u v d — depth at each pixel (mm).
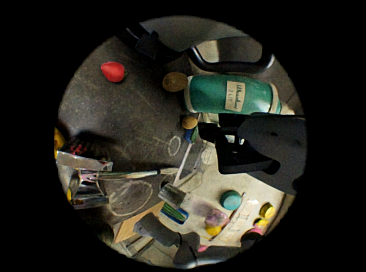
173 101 143
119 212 61
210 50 73
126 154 82
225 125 122
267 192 352
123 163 79
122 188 77
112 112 52
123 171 64
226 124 118
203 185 871
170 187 201
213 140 83
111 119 53
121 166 76
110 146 59
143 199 127
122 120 67
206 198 775
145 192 131
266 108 61
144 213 221
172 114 155
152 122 113
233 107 112
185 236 151
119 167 73
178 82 81
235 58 63
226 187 723
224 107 126
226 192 684
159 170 132
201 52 87
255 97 67
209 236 418
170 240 117
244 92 77
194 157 661
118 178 53
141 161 111
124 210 73
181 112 187
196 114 303
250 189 537
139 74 58
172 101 140
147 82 74
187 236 152
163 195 176
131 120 78
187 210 791
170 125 161
